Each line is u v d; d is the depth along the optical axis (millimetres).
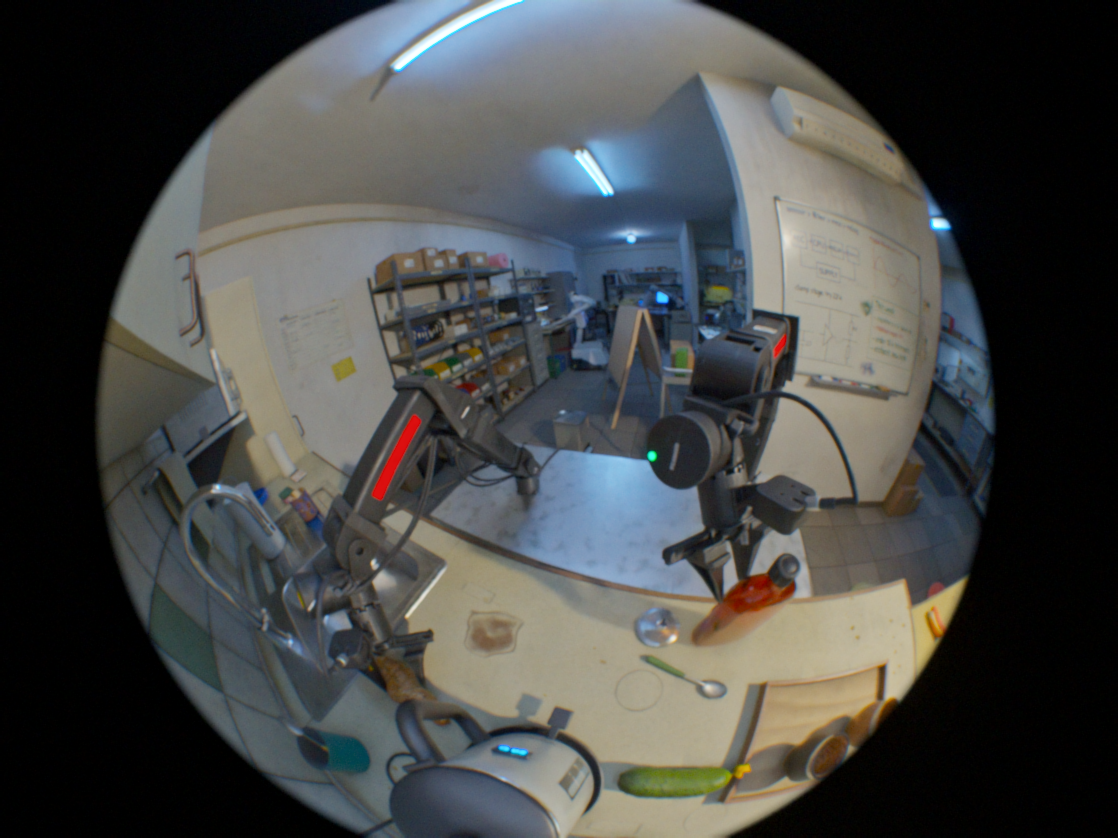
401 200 1623
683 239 4105
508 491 690
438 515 634
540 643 301
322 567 207
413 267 1710
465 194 1951
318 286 1301
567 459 781
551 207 2839
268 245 783
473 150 1160
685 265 4519
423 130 748
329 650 139
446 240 2390
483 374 2989
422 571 435
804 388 906
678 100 518
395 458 297
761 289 822
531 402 3451
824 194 343
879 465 704
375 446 287
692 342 4516
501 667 268
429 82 347
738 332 223
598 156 1445
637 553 458
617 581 413
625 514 555
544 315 4803
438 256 1910
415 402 320
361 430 1883
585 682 236
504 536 552
